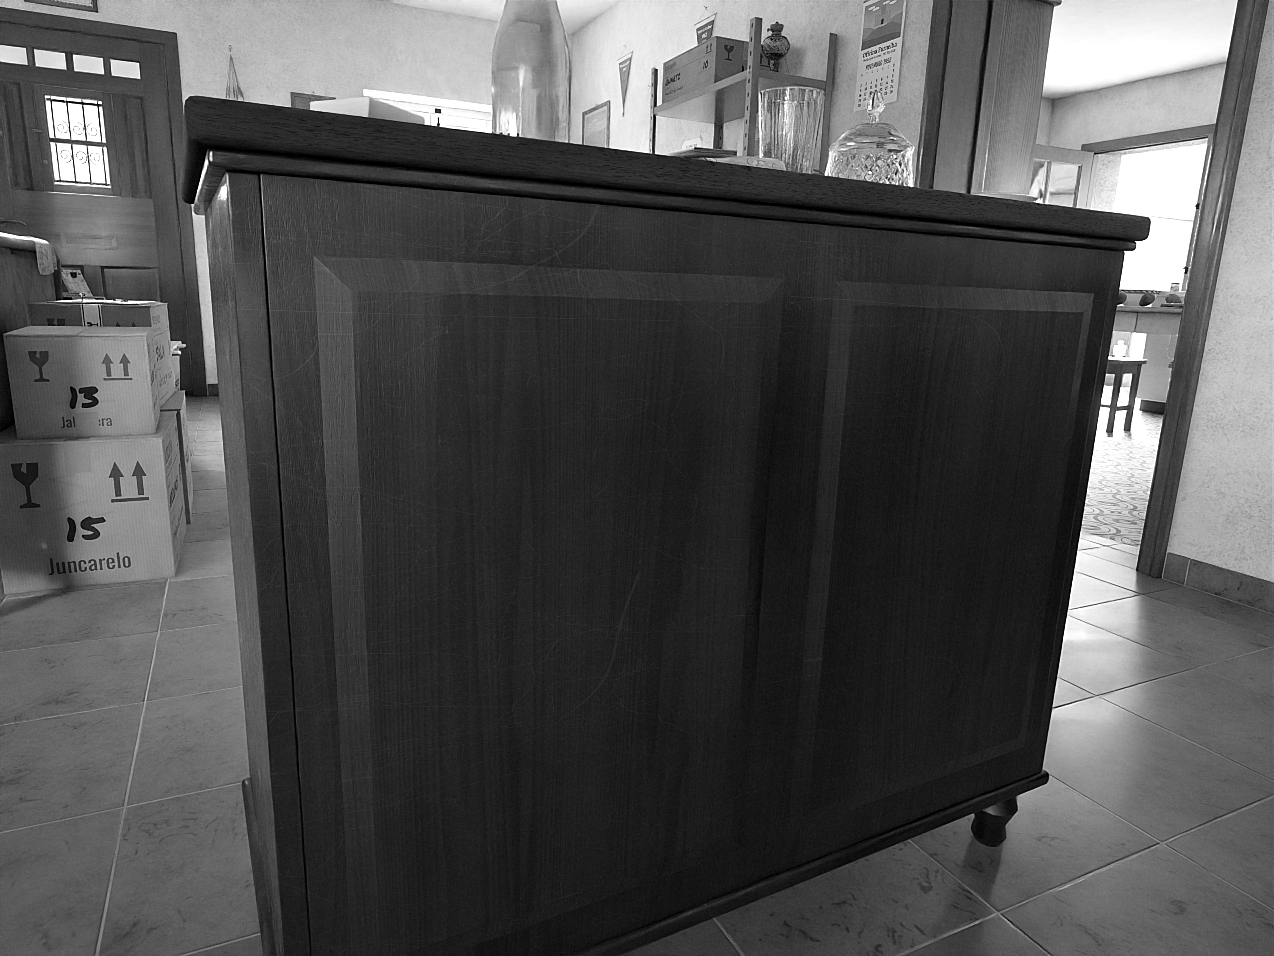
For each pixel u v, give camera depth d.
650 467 0.705
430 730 0.657
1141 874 1.100
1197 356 2.177
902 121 3.080
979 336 0.869
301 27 5.082
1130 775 1.334
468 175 0.578
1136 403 6.629
